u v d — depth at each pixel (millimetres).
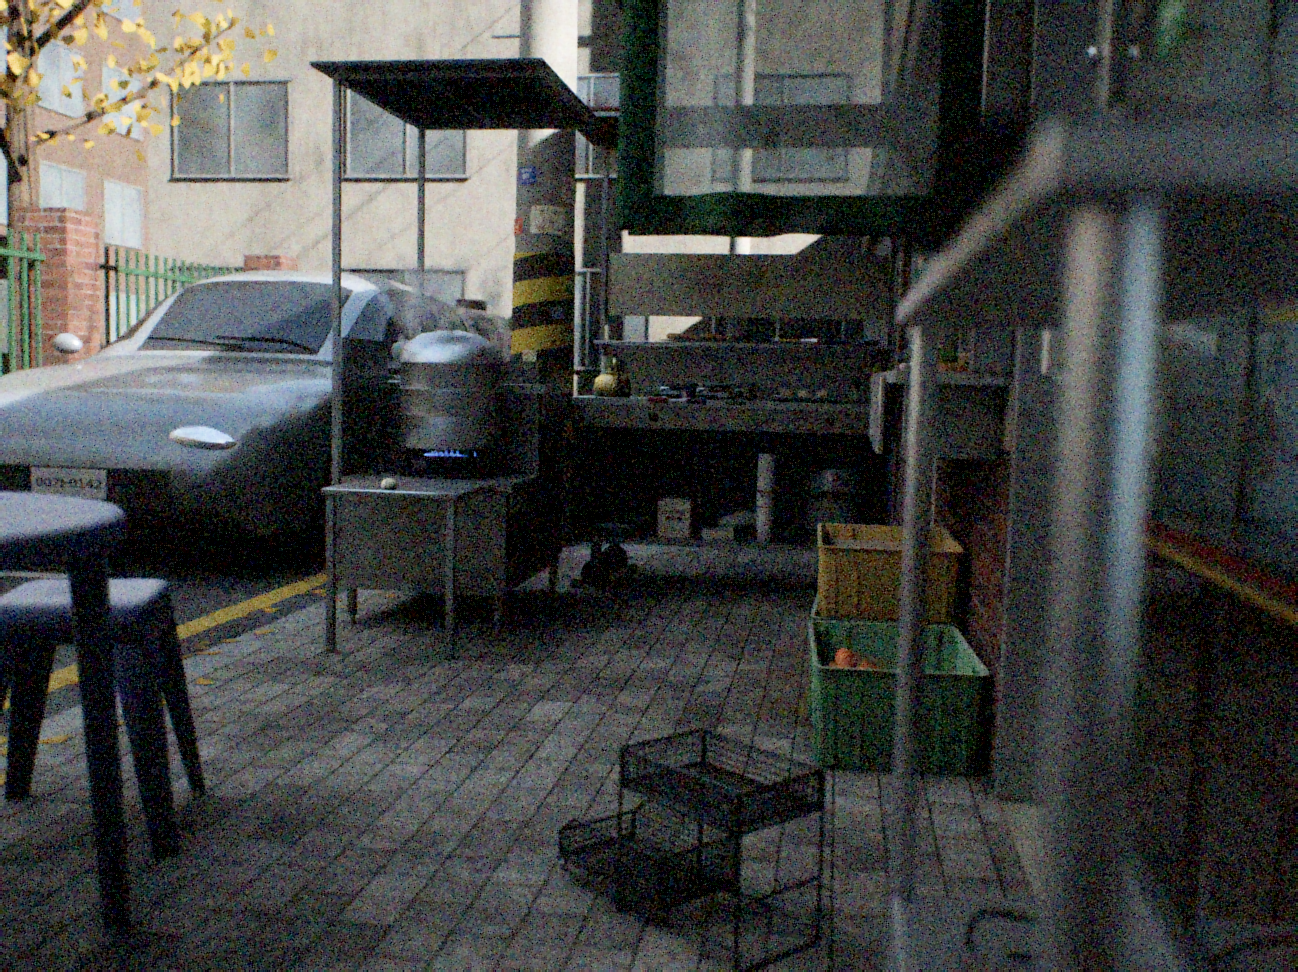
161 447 4990
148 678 2250
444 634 4191
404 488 3888
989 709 2848
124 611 2239
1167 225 460
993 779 2735
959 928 1315
